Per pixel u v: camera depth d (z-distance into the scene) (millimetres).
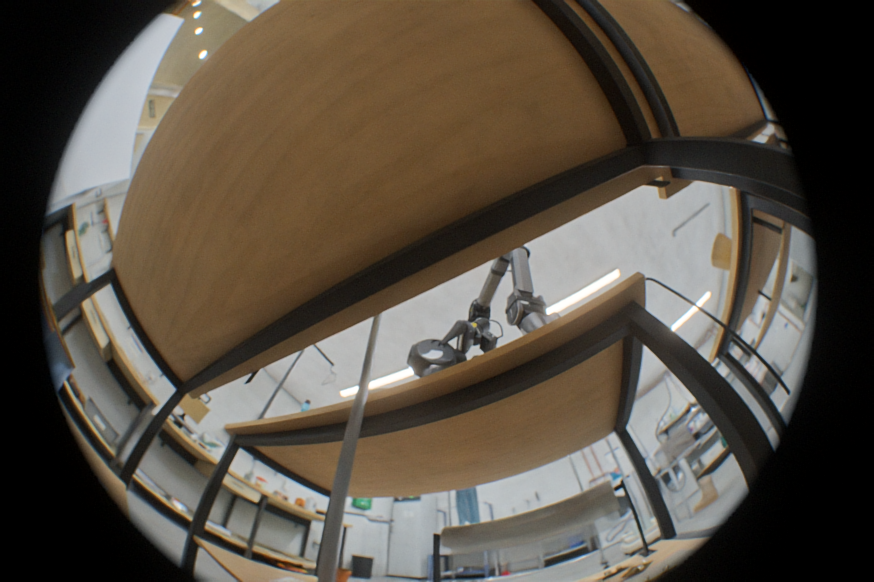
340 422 479
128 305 363
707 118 188
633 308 338
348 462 185
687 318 2331
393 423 416
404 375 2453
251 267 327
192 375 464
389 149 267
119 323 860
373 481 657
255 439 527
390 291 343
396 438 504
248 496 935
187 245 307
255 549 524
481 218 263
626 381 412
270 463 629
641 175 262
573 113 236
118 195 909
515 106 239
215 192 274
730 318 344
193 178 258
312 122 246
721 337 381
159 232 290
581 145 255
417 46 203
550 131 251
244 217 294
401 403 443
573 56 191
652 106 222
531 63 207
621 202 1741
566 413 482
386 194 290
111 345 576
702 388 143
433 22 182
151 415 836
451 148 266
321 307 309
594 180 239
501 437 509
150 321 391
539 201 254
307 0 134
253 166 264
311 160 268
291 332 328
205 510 229
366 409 455
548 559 1213
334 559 80
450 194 290
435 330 2270
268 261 324
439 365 588
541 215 299
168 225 287
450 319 2221
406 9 169
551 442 545
